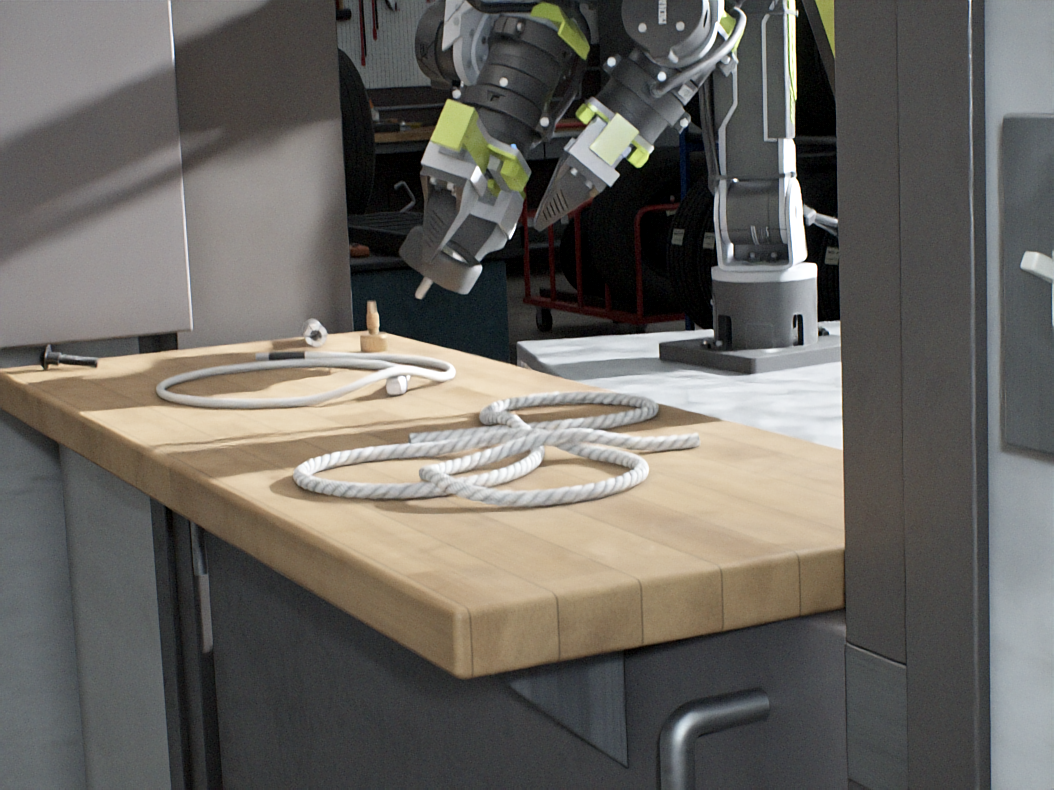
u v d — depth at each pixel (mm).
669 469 1114
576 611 872
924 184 790
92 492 2037
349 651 1456
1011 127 684
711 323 8391
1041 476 759
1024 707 782
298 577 1016
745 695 959
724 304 1863
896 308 825
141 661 1939
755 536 953
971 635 795
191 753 1816
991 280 772
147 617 1903
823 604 928
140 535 1893
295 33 1735
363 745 1452
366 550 960
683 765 944
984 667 797
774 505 1016
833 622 916
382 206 12120
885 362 835
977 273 772
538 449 1147
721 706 951
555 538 967
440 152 1483
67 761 2189
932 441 803
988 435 783
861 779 883
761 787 975
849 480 867
